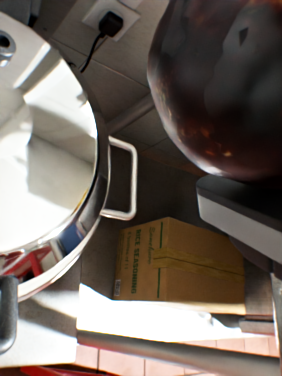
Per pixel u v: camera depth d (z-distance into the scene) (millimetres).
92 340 751
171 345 568
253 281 1172
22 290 398
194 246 880
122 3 615
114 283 958
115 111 978
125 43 723
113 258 984
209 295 867
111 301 944
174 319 1065
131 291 884
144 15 653
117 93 895
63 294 656
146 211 1110
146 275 853
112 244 995
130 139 1140
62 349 627
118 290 932
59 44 733
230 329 1210
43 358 602
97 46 735
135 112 838
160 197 1167
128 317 964
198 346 531
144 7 635
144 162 1163
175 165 1337
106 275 955
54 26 677
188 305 829
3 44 386
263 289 1135
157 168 1195
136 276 884
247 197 53
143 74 818
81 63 788
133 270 902
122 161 1103
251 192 54
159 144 1168
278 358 427
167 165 1231
